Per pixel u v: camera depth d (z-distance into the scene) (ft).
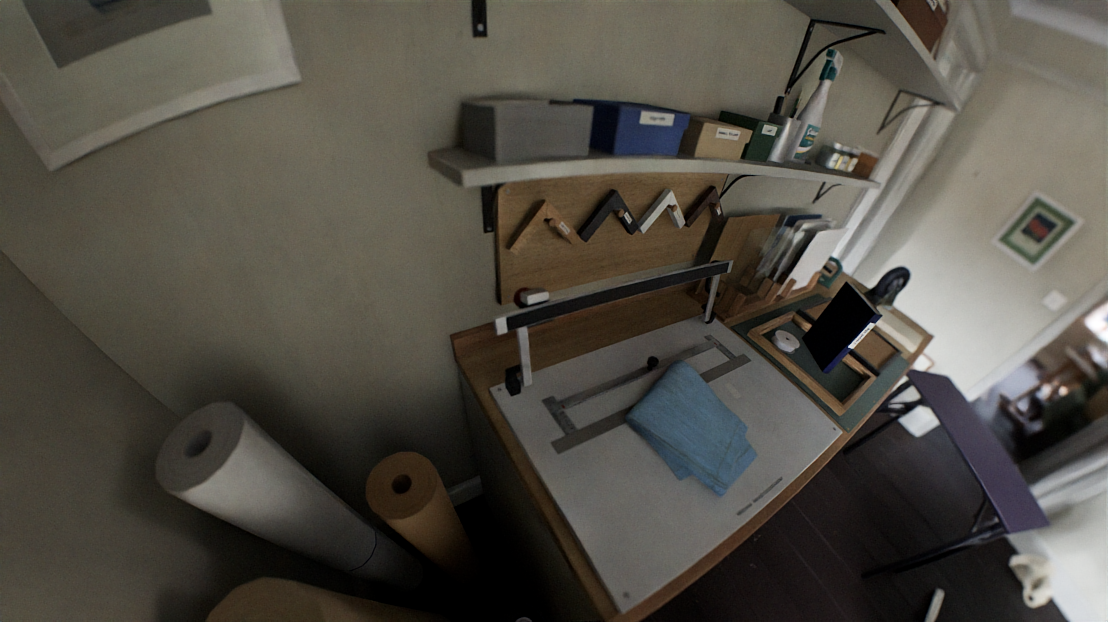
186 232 1.117
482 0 0.916
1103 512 2.135
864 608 3.569
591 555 1.549
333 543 2.100
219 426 1.292
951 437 2.668
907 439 5.420
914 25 0.928
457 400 3.040
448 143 1.404
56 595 0.670
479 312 2.371
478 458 3.632
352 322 1.942
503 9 1.004
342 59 0.944
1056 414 4.547
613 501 1.720
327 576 3.026
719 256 2.723
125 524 1.094
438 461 3.712
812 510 4.592
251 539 2.073
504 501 2.997
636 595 1.426
